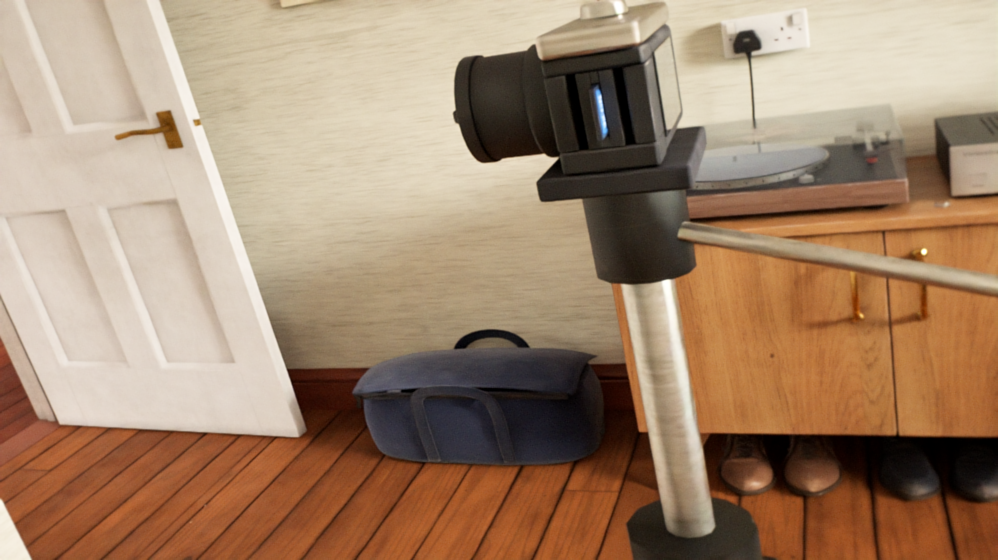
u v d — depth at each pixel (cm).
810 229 154.6
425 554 188.3
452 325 240.6
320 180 235.1
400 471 223.3
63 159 239.2
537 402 205.8
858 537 169.2
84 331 267.8
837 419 168.9
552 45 36.7
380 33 212.7
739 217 165.2
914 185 165.0
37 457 270.0
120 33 214.5
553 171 40.8
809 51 184.2
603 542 181.6
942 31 175.0
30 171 245.8
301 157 234.0
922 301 150.4
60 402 284.5
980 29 172.8
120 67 220.7
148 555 207.0
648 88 36.6
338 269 245.0
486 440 213.7
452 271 233.6
